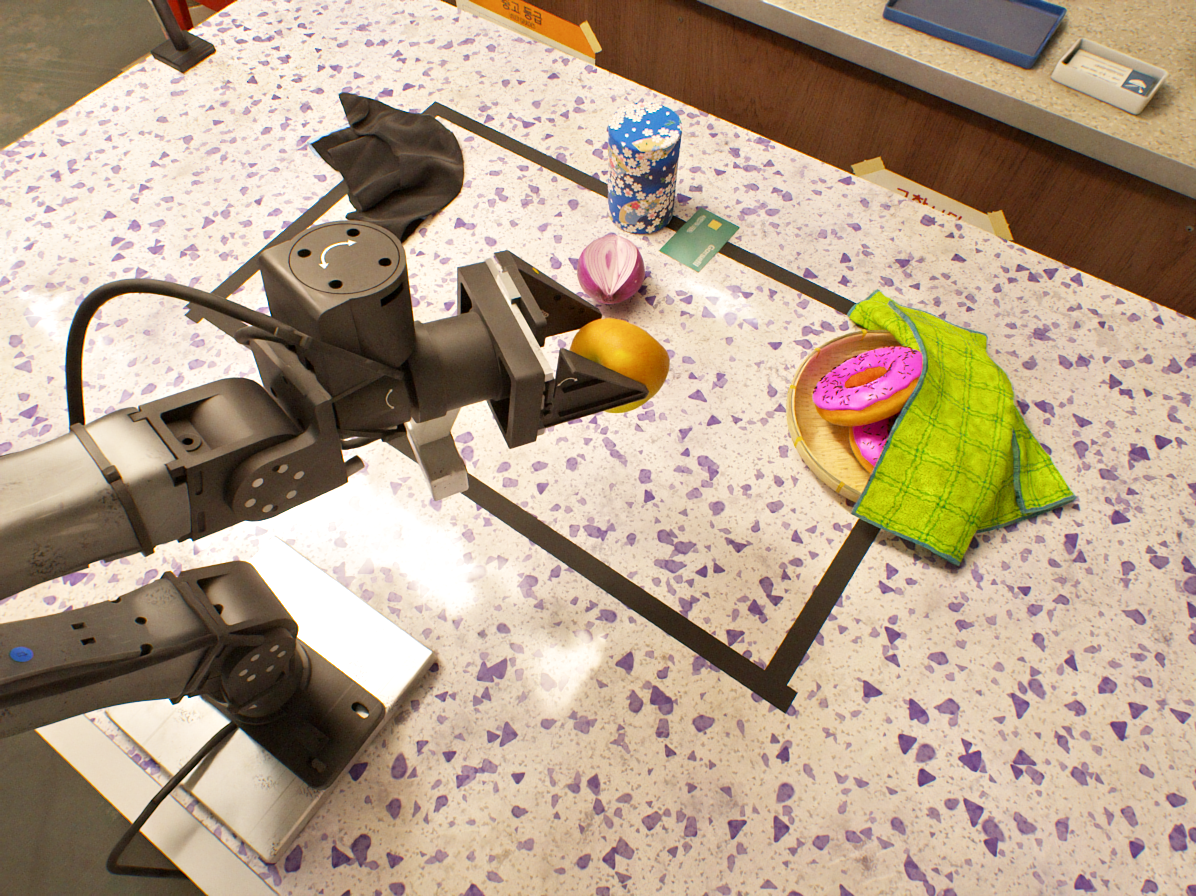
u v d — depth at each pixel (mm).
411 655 641
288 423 419
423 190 933
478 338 472
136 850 1344
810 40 1003
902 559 700
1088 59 920
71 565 366
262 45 1084
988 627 668
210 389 413
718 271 872
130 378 804
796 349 817
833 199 927
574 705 638
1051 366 804
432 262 881
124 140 987
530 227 907
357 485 740
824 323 834
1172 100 901
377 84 1040
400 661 639
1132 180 910
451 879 576
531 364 460
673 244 891
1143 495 730
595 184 942
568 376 492
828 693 642
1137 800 600
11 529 336
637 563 699
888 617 673
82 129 998
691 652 659
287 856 585
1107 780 607
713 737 625
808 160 961
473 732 628
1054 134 906
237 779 595
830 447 757
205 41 1070
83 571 699
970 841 587
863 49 970
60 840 1353
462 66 1058
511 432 493
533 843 588
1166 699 638
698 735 626
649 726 630
